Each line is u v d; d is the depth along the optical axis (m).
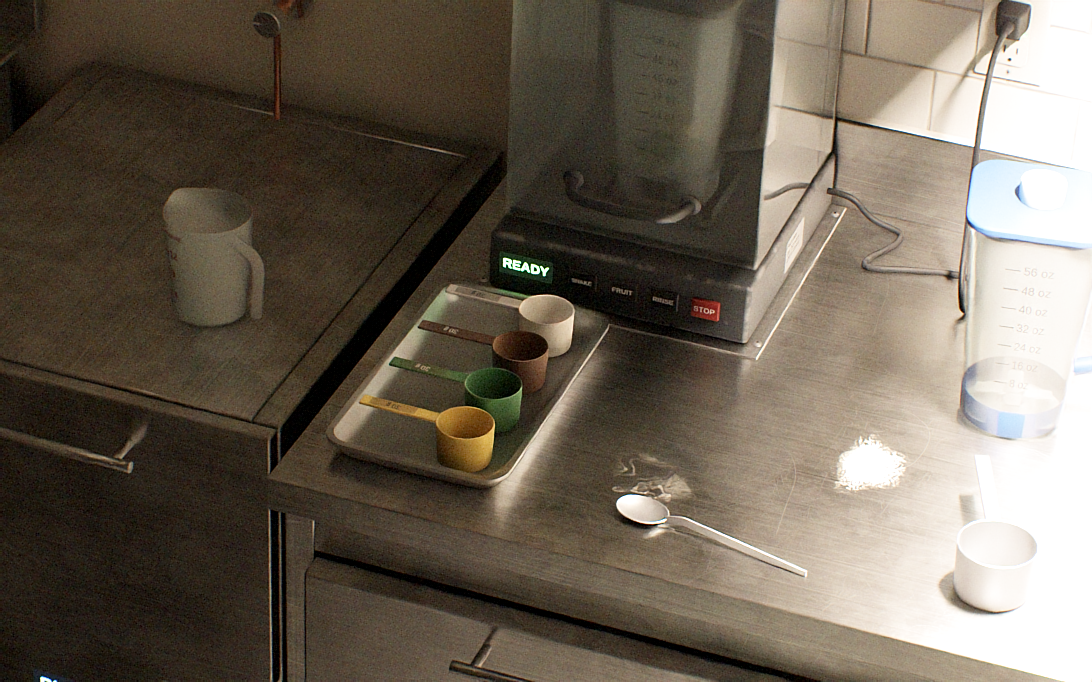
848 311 3.173
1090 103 3.189
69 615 3.217
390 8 3.438
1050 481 2.940
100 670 3.270
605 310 3.143
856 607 2.769
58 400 3.073
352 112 3.524
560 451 2.949
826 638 2.762
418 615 2.928
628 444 2.963
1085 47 3.159
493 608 2.918
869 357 3.104
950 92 3.239
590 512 2.871
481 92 3.451
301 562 2.986
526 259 3.144
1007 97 3.219
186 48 3.560
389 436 2.951
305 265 3.261
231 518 3.071
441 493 2.886
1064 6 3.145
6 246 3.268
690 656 2.871
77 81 3.569
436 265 3.214
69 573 3.187
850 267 3.244
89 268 3.239
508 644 2.907
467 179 3.420
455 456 2.895
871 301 3.191
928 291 3.211
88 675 3.280
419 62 3.460
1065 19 3.152
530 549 2.828
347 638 2.974
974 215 2.875
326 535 2.958
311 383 3.080
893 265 3.250
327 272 3.251
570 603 2.896
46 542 3.176
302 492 2.888
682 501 2.891
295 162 3.436
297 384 3.078
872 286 3.215
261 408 3.044
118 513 3.121
